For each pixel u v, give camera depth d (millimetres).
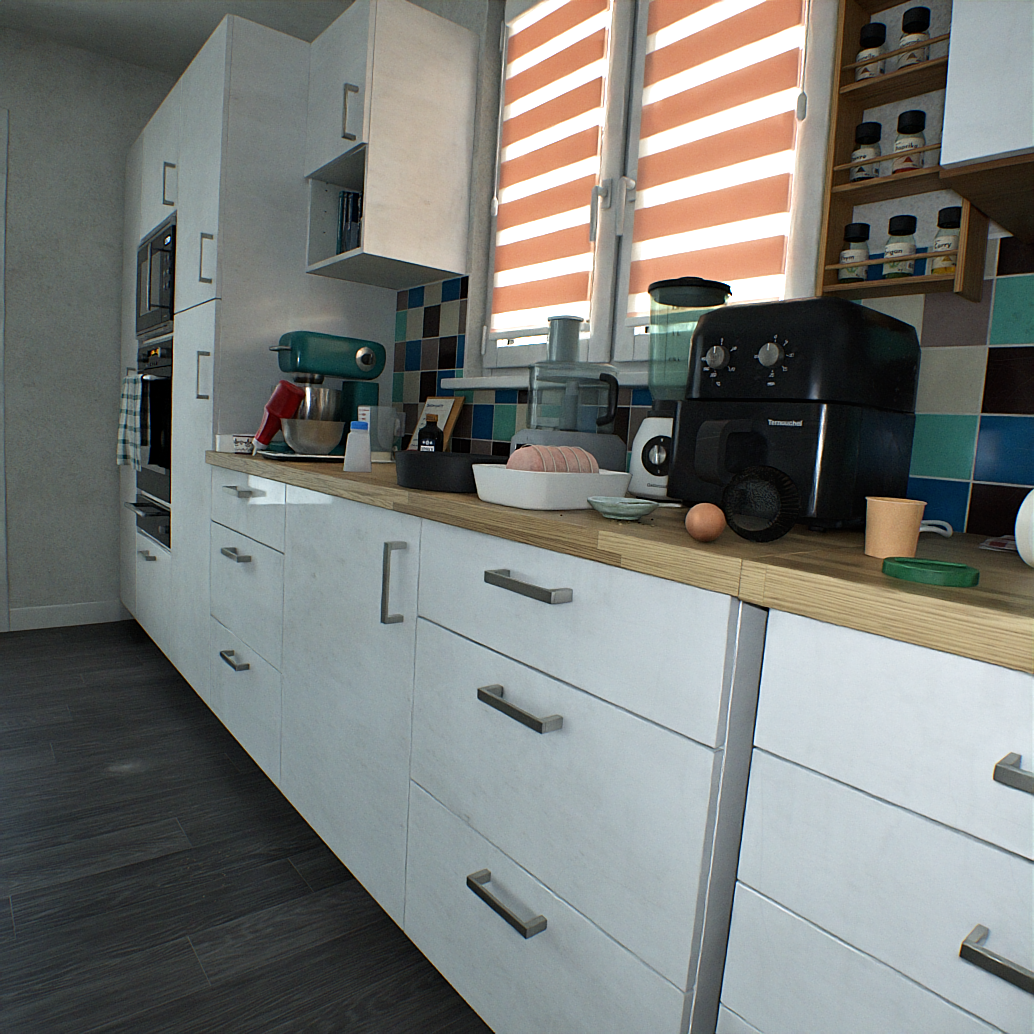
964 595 567
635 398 1595
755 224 1365
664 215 1537
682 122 1491
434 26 1930
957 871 554
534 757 966
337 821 1472
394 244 1947
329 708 1485
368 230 1895
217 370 2082
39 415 3063
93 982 1208
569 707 910
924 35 1046
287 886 1525
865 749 613
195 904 1441
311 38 2831
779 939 680
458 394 2136
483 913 1069
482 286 2109
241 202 2056
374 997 1235
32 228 2950
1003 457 1033
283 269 2160
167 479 2531
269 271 2135
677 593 771
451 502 1073
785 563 675
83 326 3124
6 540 3037
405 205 1952
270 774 1779
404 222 1957
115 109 3077
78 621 3255
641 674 814
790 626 668
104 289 3155
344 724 1430
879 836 604
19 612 3099
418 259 1999
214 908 1434
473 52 2017
